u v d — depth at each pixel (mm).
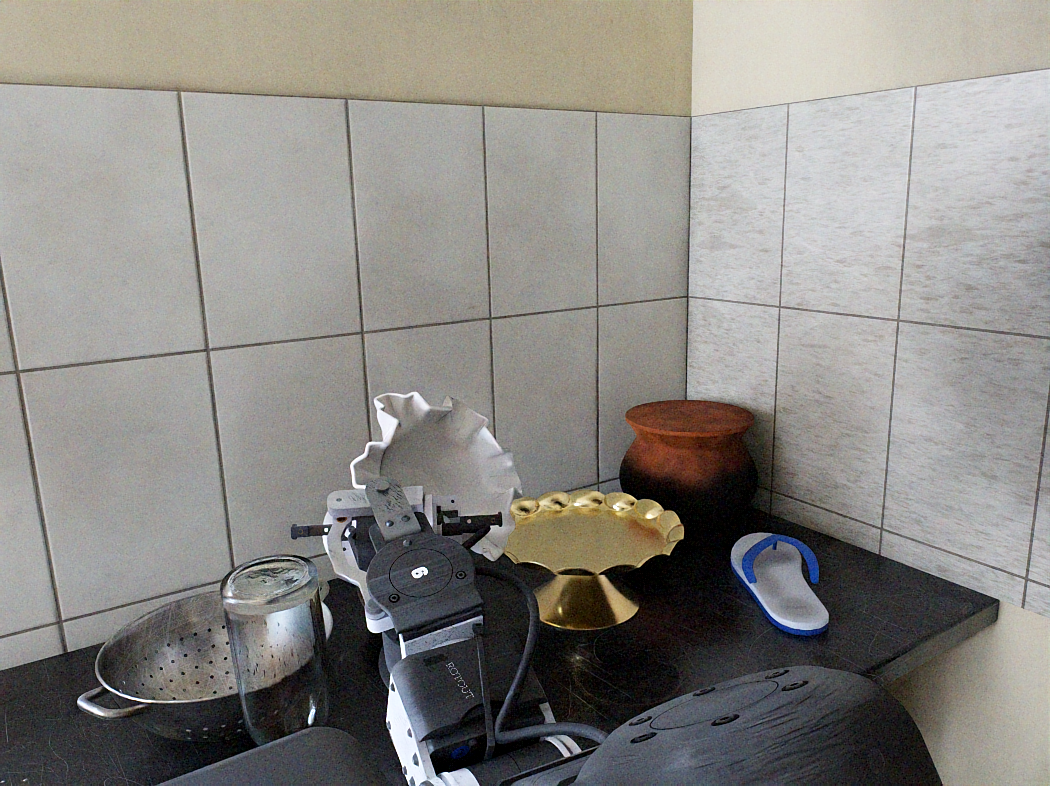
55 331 891
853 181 1115
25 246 861
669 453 1208
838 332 1170
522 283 1220
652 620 1000
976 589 1051
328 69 1015
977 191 977
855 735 202
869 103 1078
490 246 1178
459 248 1150
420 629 462
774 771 194
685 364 1440
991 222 969
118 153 894
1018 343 963
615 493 1133
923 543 1106
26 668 922
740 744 203
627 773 212
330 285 1056
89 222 891
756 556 1085
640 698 843
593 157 1251
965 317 1012
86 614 960
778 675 252
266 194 991
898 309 1087
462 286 1164
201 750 776
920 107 1020
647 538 1025
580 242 1266
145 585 992
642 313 1363
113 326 922
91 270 900
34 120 846
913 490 1107
